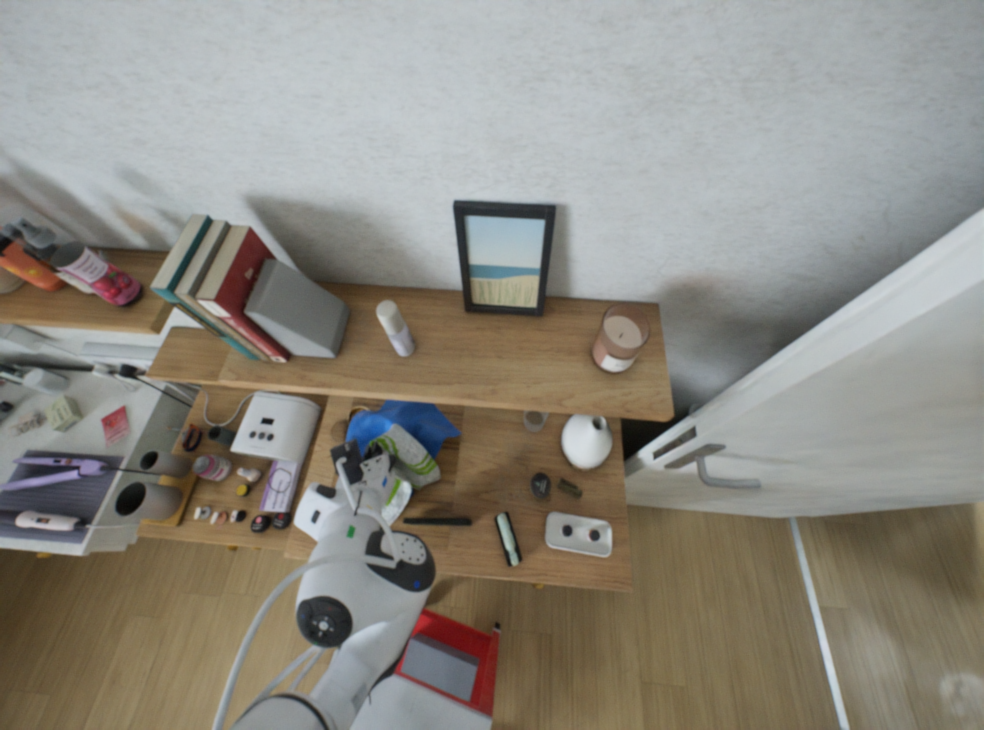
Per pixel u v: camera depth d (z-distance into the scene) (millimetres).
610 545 865
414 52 347
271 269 530
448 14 319
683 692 1421
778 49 321
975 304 302
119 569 1620
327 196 507
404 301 660
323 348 578
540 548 877
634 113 378
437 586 1581
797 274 563
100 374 1032
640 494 1392
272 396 1064
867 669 1446
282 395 1065
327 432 1004
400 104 390
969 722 1375
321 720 307
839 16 299
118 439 1099
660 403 572
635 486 1241
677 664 1458
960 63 319
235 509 1015
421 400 598
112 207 561
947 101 345
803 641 1486
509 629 1513
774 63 330
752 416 570
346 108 398
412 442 875
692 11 304
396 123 408
